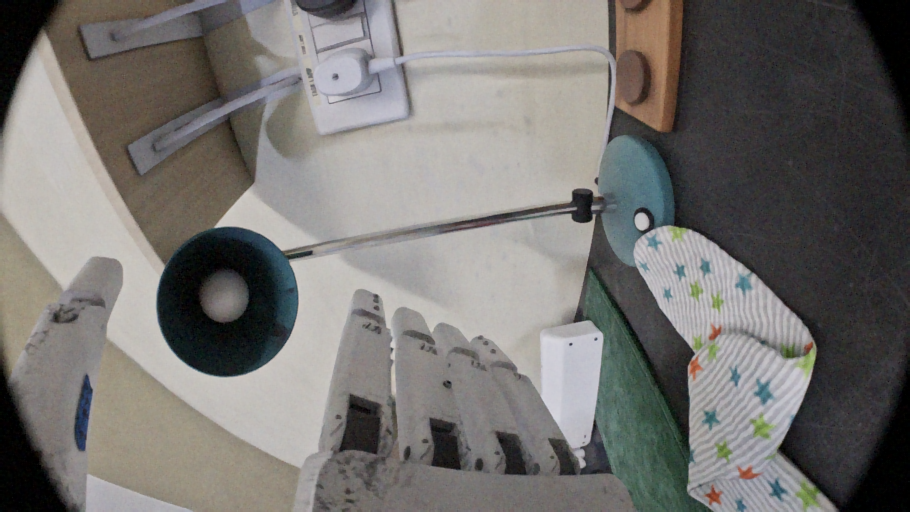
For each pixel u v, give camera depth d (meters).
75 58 0.066
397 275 0.371
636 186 0.193
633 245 0.212
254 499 0.926
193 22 0.155
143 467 0.488
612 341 0.297
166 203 0.159
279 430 0.831
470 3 0.192
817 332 0.066
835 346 0.056
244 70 0.205
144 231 0.138
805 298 0.074
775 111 0.077
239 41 0.187
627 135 0.205
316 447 0.944
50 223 0.261
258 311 0.203
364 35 0.197
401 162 0.281
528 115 0.256
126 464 0.433
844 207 0.053
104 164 0.102
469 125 0.261
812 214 0.069
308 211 0.308
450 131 0.264
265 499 0.994
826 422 0.052
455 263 0.362
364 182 0.291
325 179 0.286
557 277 0.385
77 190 0.237
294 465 1.321
